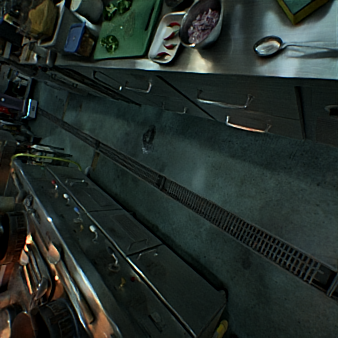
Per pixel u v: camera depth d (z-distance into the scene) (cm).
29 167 190.6
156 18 66.5
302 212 103.6
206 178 141.9
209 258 133.2
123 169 204.7
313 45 35.6
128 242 125.7
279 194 111.4
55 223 115.0
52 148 282.1
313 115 62.6
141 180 185.2
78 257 95.6
